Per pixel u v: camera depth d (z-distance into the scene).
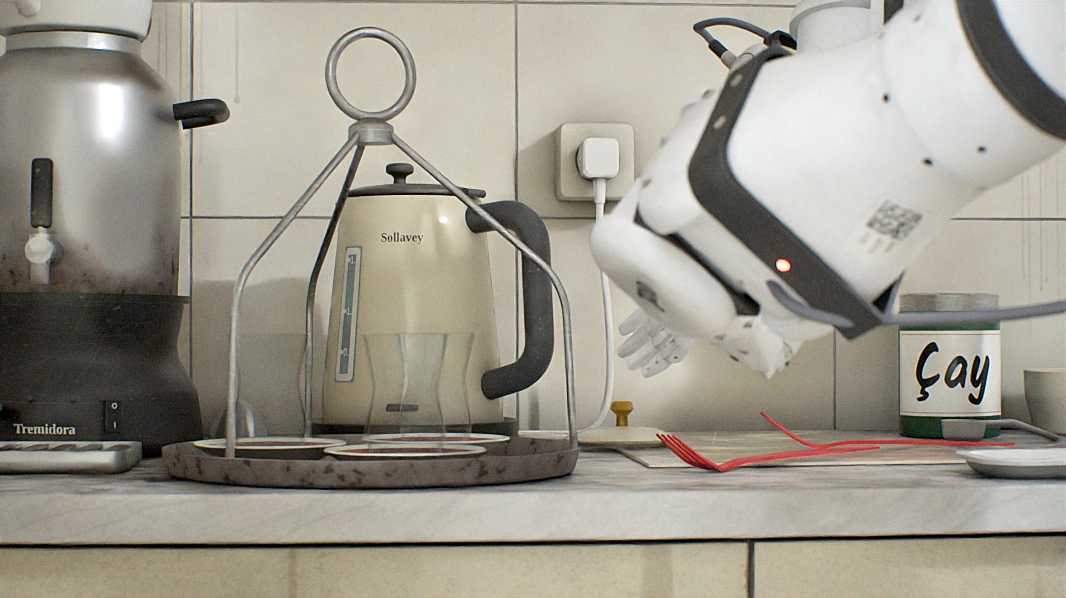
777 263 0.797
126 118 1.479
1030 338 1.821
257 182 1.767
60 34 1.490
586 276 1.790
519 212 1.553
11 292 1.447
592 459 1.461
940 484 1.217
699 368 1.796
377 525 1.173
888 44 0.738
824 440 1.627
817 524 1.194
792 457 1.366
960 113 0.713
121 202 1.473
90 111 1.464
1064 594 1.231
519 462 1.237
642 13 1.798
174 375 1.511
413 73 1.351
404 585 1.199
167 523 1.163
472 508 1.178
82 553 1.184
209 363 1.762
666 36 1.799
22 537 1.157
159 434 1.474
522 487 1.216
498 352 1.607
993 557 1.228
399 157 1.778
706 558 1.214
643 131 1.796
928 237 0.783
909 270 1.814
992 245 1.820
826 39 1.293
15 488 1.203
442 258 1.558
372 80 1.777
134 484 1.237
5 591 1.180
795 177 0.768
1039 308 0.787
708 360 1.797
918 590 1.224
